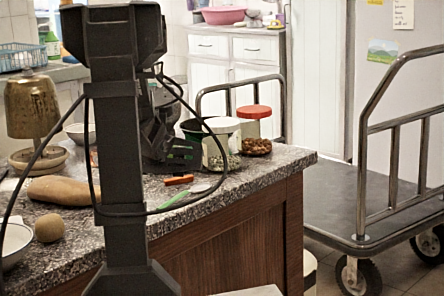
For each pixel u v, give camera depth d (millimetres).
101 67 576
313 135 3734
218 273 1296
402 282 2423
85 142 576
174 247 1169
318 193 2581
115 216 587
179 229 1170
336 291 2382
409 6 2862
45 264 960
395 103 3039
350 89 3532
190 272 1229
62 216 1138
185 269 1217
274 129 3883
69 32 589
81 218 1125
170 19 4943
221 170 1314
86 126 574
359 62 3119
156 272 602
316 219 2332
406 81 2969
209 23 4146
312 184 2684
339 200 2498
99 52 573
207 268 1266
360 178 2081
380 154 3172
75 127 1622
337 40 3449
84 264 989
